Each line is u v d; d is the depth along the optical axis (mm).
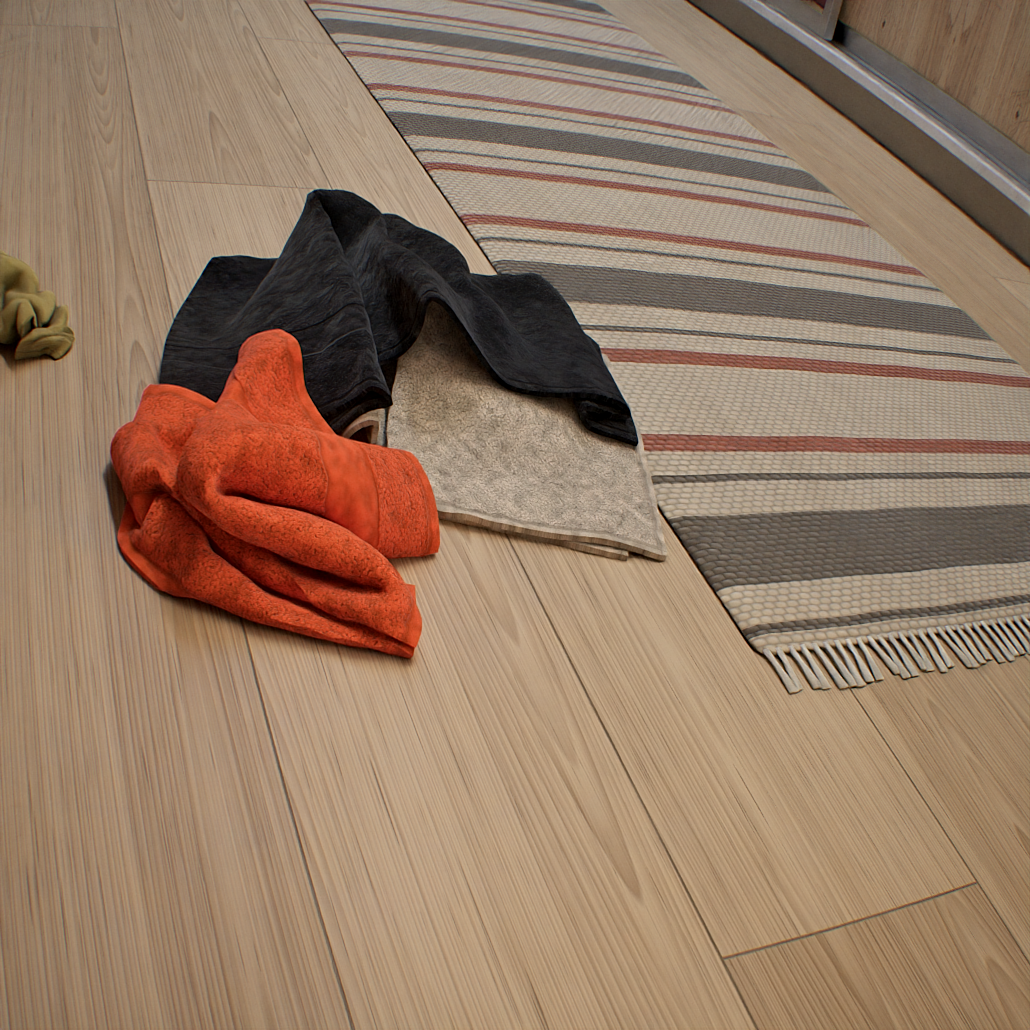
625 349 1046
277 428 677
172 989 479
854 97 2056
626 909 582
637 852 614
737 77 2049
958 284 1499
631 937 569
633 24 2160
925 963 596
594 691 703
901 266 1459
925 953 601
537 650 718
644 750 675
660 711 704
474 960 536
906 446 1056
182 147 1170
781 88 2089
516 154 1372
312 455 686
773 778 683
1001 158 1742
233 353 853
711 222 1370
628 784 651
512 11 1957
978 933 621
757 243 1359
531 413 874
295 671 650
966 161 1757
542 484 840
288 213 1103
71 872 508
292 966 507
